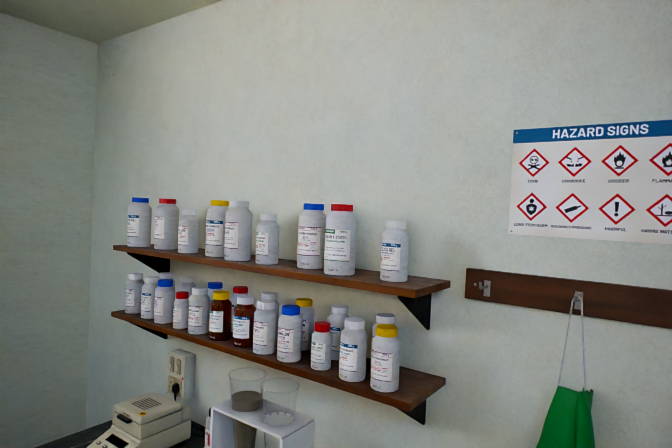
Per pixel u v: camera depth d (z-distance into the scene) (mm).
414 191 1463
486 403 1327
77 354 2620
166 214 1925
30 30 2345
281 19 1799
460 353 1373
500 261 1306
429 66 1435
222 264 1617
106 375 2548
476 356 1345
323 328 1412
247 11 1910
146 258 2104
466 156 1365
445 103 1404
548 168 1230
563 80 1213
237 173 1941
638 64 1117
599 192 1161
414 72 1465
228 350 1597
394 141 1506
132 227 1994
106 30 2411
